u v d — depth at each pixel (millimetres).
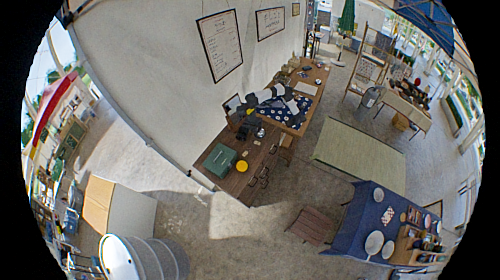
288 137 1731
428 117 1115
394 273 536
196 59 792
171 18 491
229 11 687
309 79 1570
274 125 1135
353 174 1569
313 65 1773
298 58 1811
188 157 1092
